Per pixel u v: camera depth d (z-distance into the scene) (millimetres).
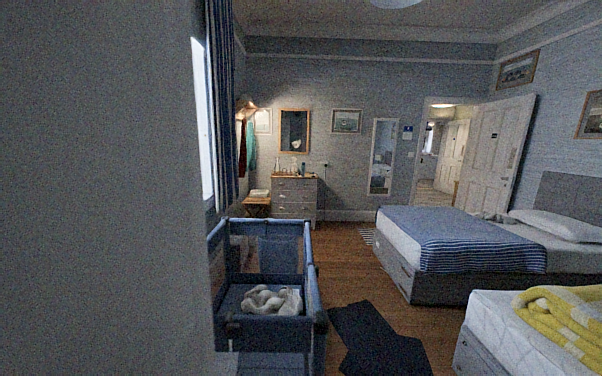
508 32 2975
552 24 2487
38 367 182
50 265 189
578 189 2154
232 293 1715
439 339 1536
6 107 158
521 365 916
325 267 2366
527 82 2722
